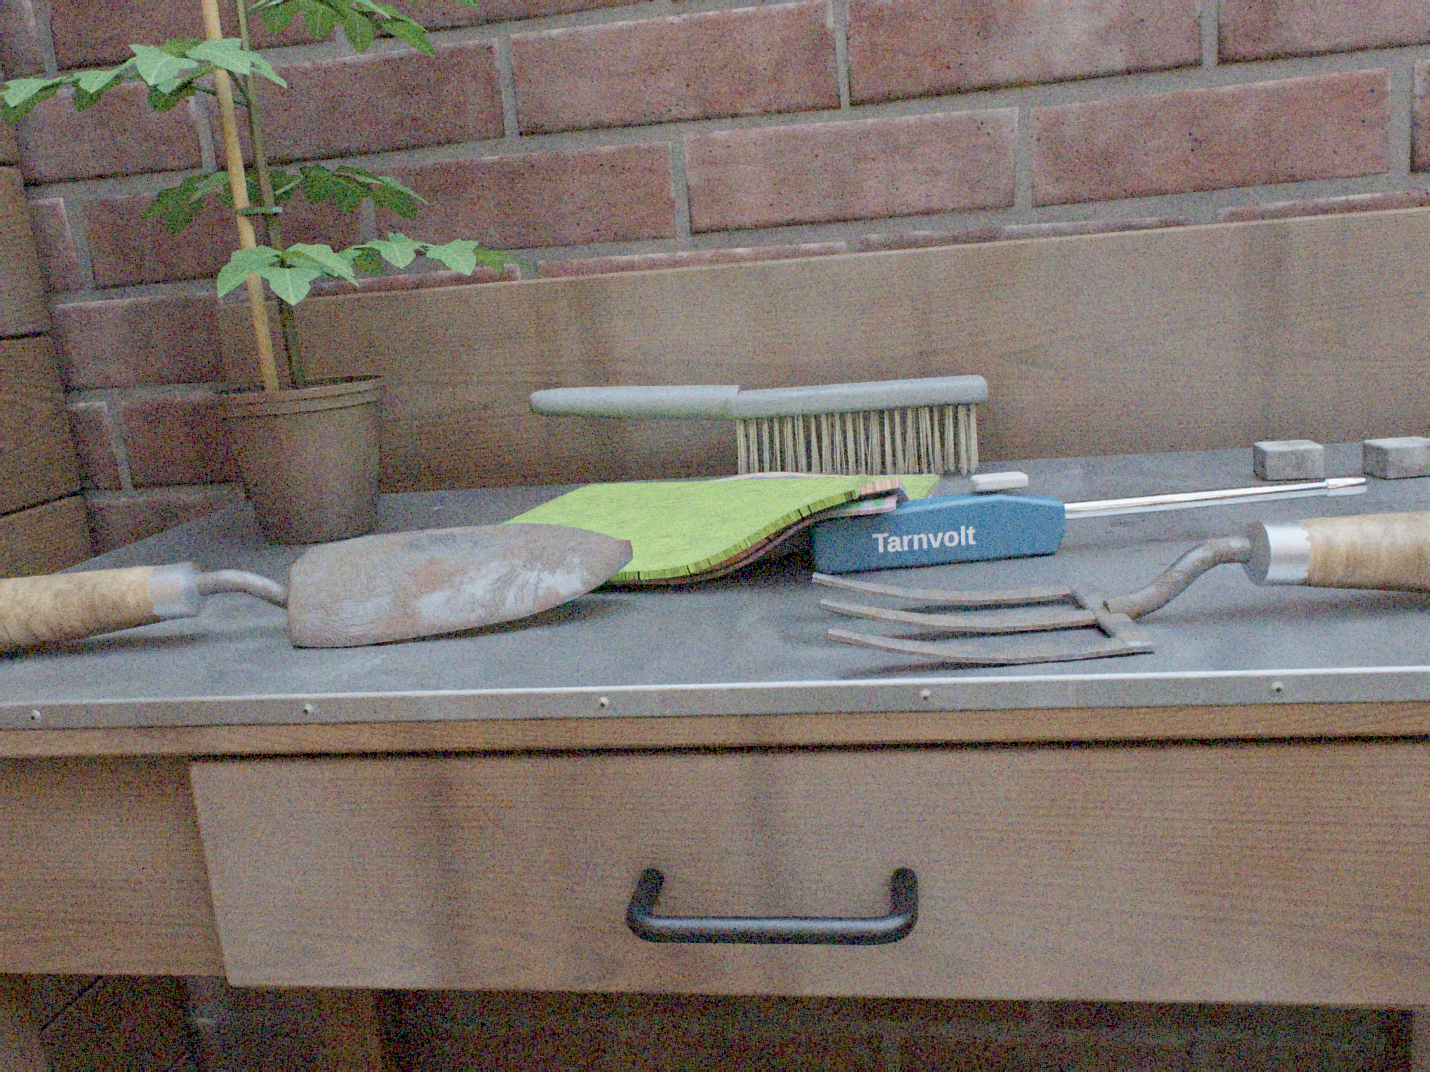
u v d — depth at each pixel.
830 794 0.425
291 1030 1.028
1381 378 0.757
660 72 0.810
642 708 0.423
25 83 0.621
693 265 0.835
